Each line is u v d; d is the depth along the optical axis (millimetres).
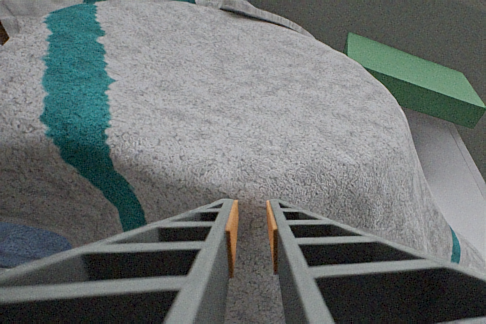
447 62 436
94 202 108
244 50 171
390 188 137
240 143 109
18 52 104
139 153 90
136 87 113
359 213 126
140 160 90
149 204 97
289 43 193
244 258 109
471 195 358
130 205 101
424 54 427
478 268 267
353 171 119
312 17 389
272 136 117
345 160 118
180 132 102
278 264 66
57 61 106
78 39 119
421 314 51
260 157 106
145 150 91
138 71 122
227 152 103
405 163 151
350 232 65
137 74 120
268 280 117
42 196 104
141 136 94
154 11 161
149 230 57
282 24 209
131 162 90
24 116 90
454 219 314
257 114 128
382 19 392
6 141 90
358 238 59
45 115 91
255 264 111
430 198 199
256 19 203
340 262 59
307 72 174
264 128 121
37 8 221
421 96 302
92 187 101
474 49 423
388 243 57
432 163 381
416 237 159
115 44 128
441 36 409
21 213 113
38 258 163
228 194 97
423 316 51
